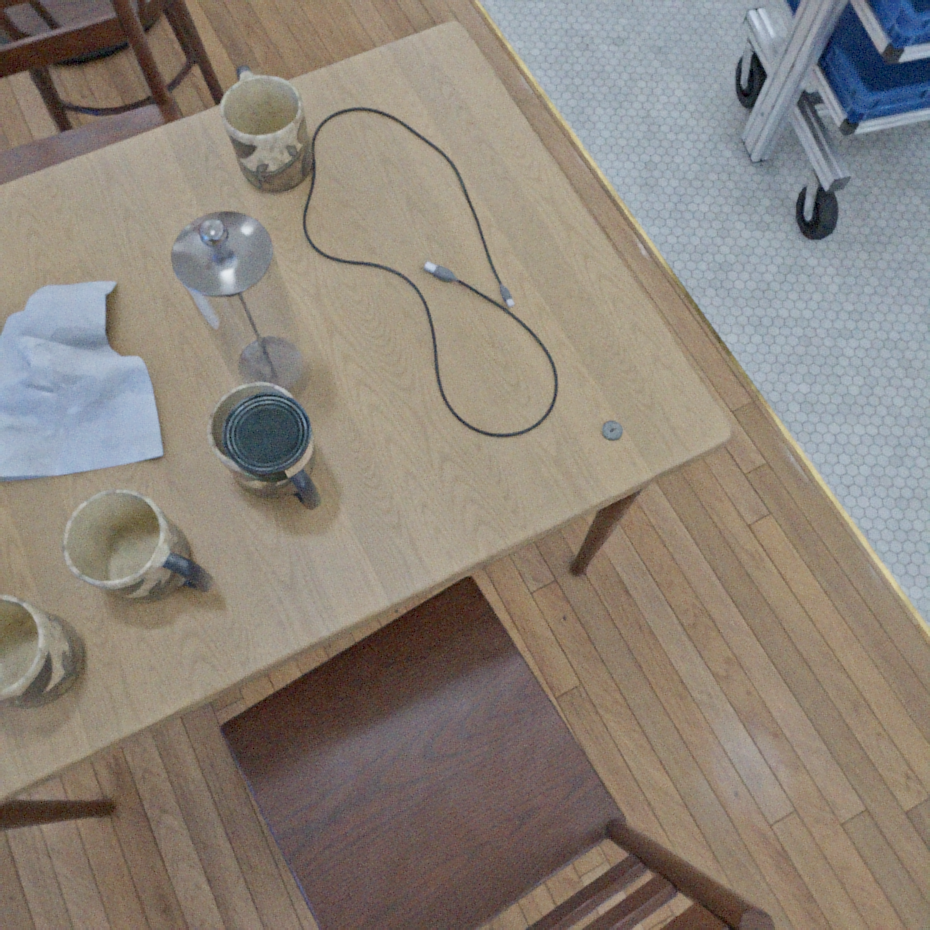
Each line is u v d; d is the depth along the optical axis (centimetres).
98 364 92.4
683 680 160.2
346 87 114.0
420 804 109.0
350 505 92.8
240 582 89.6
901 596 166.5
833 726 157.5
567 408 97.4
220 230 72.7
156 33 216.0
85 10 157.3
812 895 147.4
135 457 94.1
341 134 111.1
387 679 114.5
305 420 82.0
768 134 193.6
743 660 161.7
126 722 84.4
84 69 211.4
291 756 110.8
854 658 162.1
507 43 216.5
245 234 76.2
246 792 152.0
